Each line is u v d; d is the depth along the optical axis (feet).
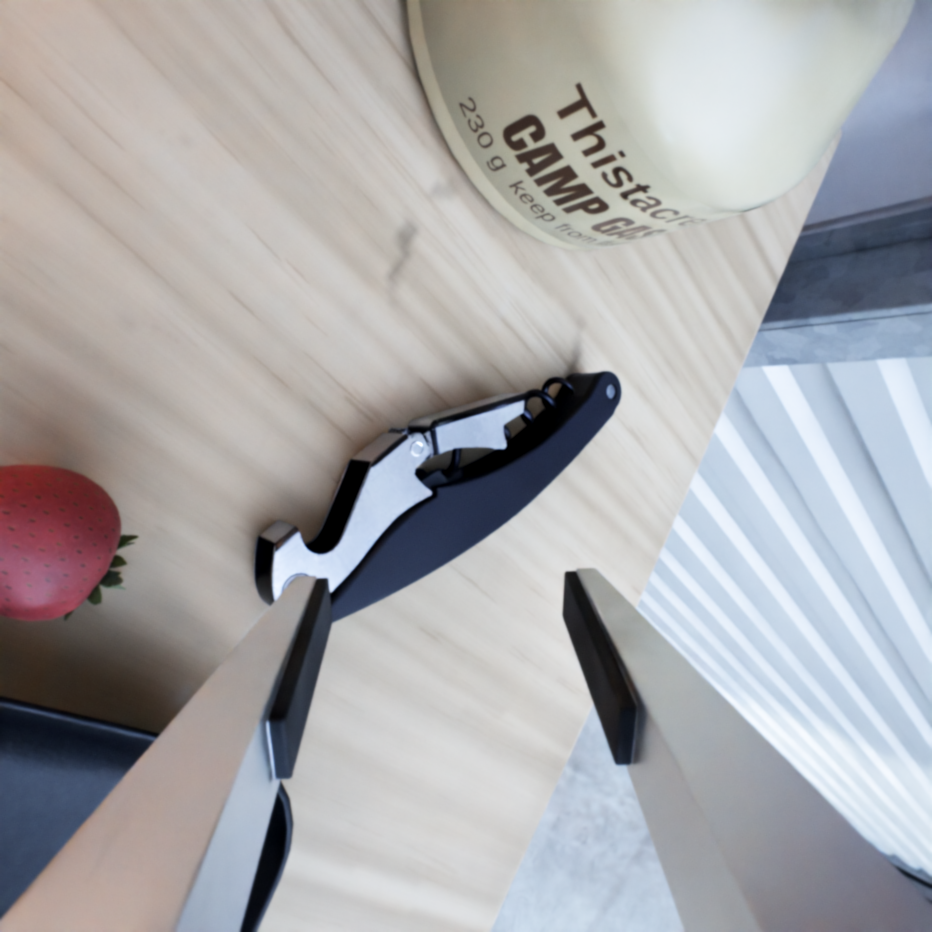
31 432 0.355
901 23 0.412
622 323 0.669
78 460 0.370
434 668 0.534
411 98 0.501
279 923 0.456
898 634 2.116
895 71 0.910
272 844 0.385
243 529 0.431
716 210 0.470
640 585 0.704
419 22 0.470
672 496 0.735
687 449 0.750
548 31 0.389
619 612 0.283
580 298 0.628
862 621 2.263
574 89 0.402
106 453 0.379
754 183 0.443
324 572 0.422
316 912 0.474
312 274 0.455
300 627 0.281
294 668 0.252
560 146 0.443
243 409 0.429
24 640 0.357
